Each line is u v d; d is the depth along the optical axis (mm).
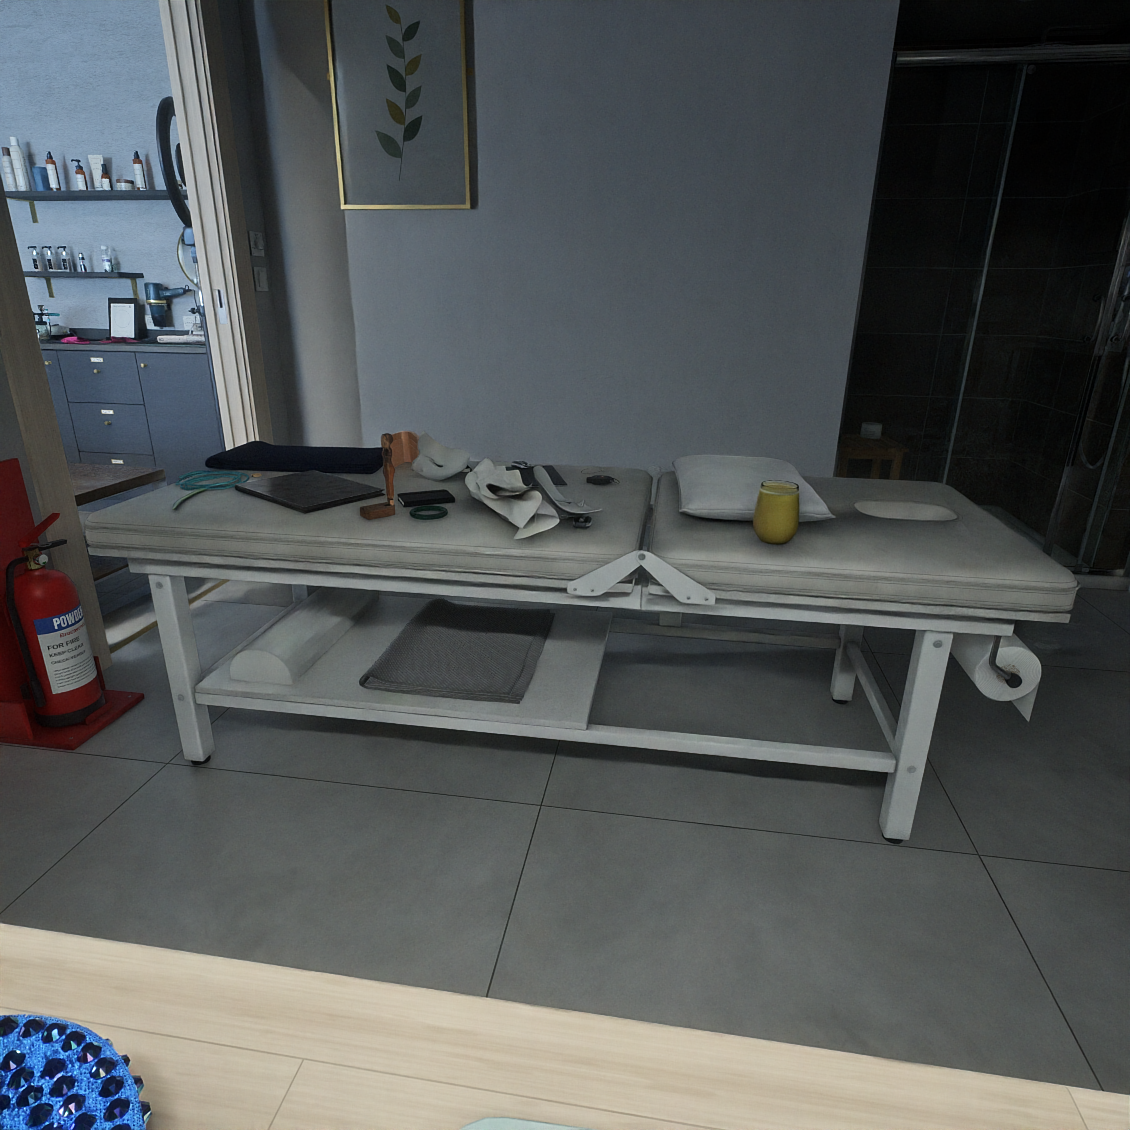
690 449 2843
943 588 1238
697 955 1228
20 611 1698
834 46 2337
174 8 2356
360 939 1250
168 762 1714
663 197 2559
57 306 3686
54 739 1765
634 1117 159
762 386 2722
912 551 1300
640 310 2698
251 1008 183
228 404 2791
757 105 2423
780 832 1514
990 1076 169
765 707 1977
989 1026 1114
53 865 1403
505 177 2616
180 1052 172
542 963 1210
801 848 1470
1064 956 1235
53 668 1758
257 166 2734
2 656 1776
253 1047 173
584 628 1944
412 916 1298
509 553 1339
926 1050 1077
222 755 1742
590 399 2837
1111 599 2728
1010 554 1289
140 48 3215
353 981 190
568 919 1296
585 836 1496
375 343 2893
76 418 3433
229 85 2540
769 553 1295
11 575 1669
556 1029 178
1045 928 1290
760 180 2496
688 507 1398
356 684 1651
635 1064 170
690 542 1338
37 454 1854
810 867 1421
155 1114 159
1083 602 2697
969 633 1453
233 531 1420
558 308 2740
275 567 1441
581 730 1517
